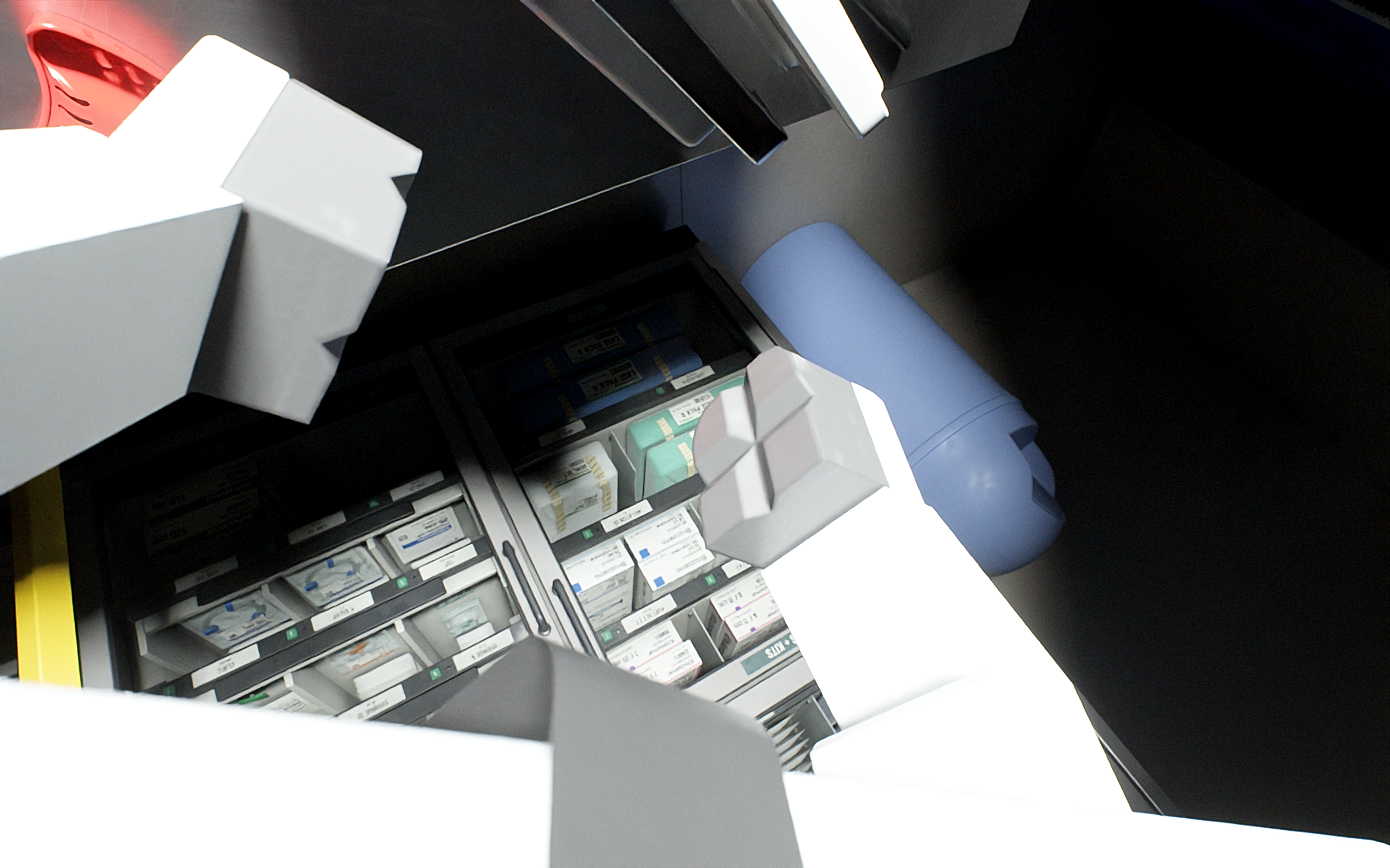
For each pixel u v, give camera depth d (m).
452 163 0.330
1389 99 1.083
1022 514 1.587
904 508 0.066
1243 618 1.965
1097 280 2.731
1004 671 0.057
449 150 0.324
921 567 0.064
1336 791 1.721
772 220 1.914
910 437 1.691
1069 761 0.055
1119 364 2.486
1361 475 2.274
